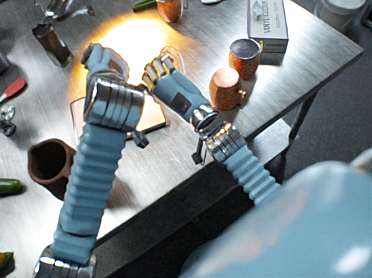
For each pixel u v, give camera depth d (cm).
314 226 7.3
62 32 100.1
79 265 36.9
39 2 114.9
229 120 71.1
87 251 36.3
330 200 8.3
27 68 93.1
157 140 71.2
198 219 140.5
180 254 137.0
